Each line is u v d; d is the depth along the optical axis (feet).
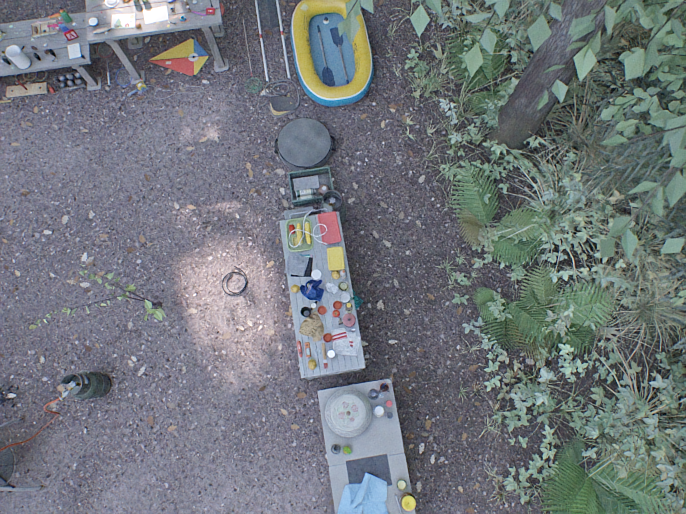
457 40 16.896
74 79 17.869
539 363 14.637
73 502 14.640
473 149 17.305
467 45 16.115
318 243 13.792
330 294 13.452
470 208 16.040
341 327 13.242
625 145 15.149
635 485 13.770
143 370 15.536
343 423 12.094
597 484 14.236
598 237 16.101
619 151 15.211
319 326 13.149
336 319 13.292
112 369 15.544
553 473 14.178
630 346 14.551
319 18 18.548
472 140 17.373
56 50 16.495
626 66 3.205
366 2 3.544
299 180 16.985
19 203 16.855
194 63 18.124
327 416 12.357
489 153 17.124
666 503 13.246
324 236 13.621
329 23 18.496
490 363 14.909
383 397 12.752
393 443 12.488
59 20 16.771
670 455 14.235
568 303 15.286
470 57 3.432
